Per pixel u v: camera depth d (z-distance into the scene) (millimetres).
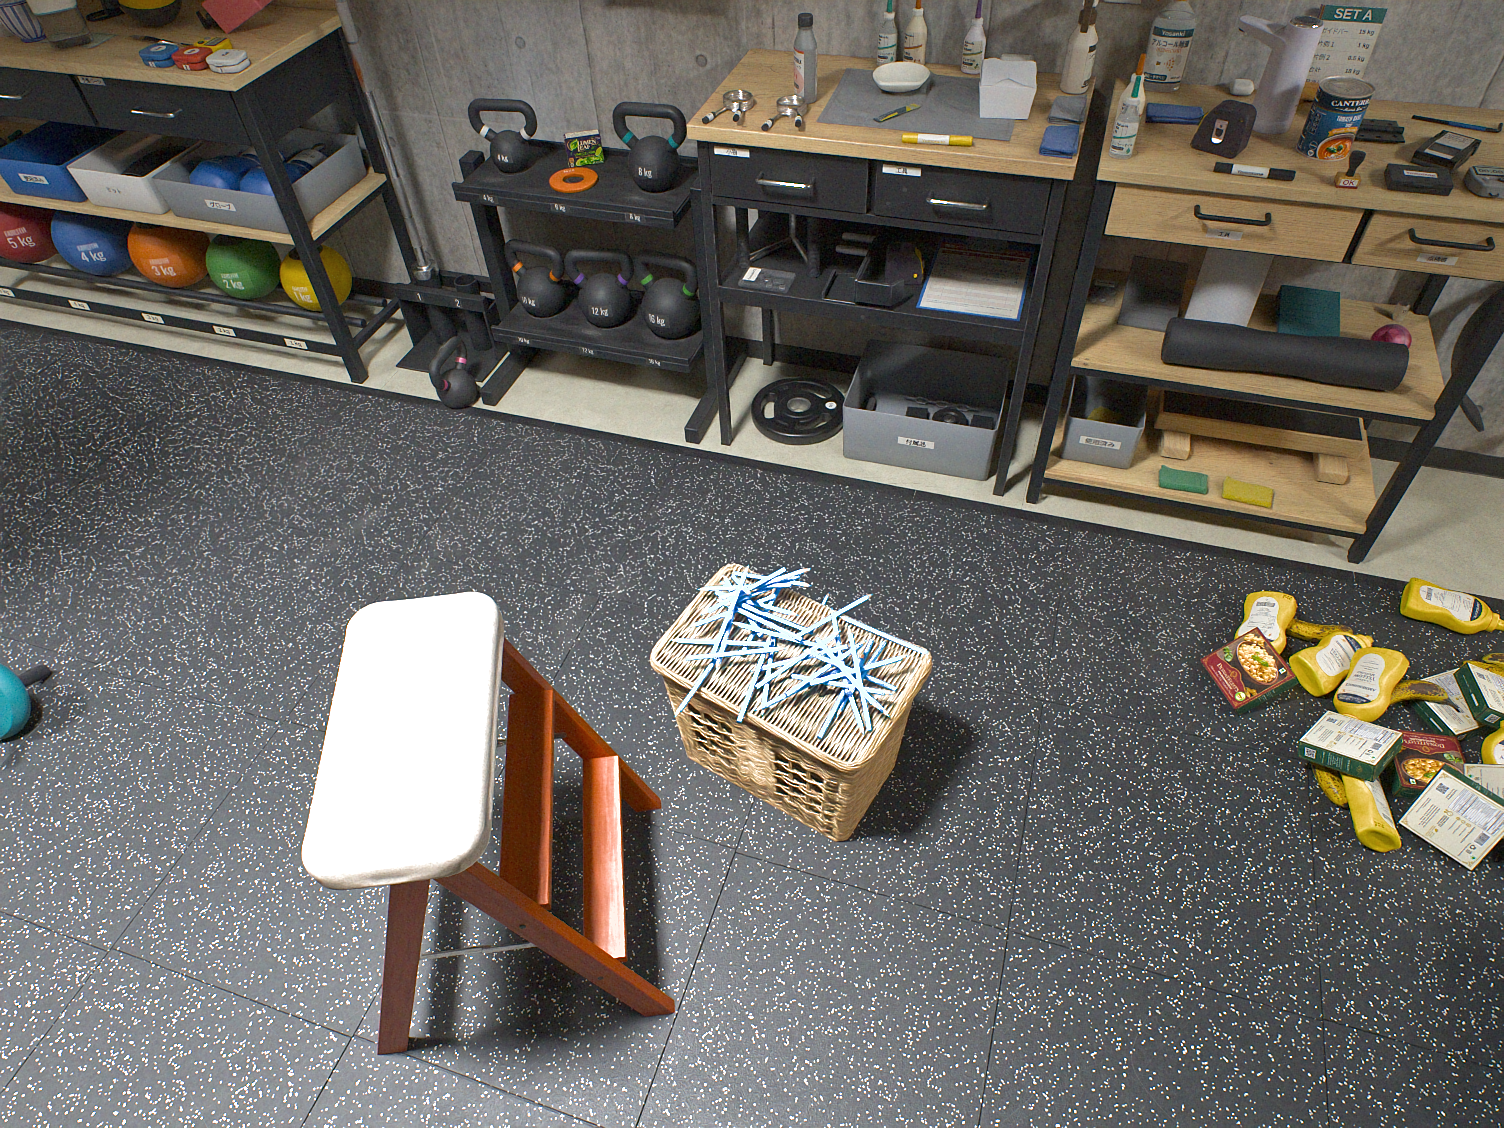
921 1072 1547
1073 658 2081
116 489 2571
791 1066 1561
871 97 2013
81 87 2382
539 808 1419
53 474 2622
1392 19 1824
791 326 2741
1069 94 1989
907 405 2675
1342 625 2080
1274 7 1868
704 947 1695
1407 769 1832
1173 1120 1489
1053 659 2082
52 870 1840
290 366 2917
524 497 2489
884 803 1868
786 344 2791
